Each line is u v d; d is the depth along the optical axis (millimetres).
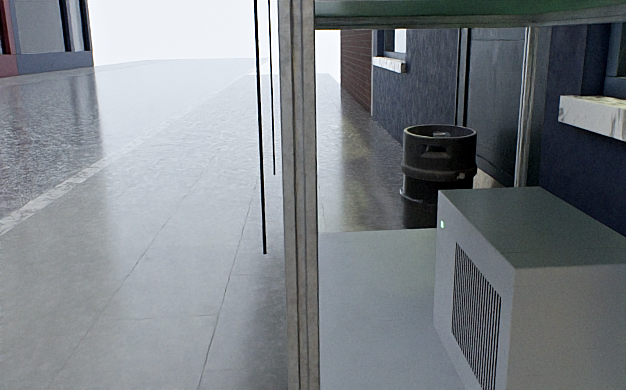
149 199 2964
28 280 1966
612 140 1429
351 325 1132
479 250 827
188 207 2808
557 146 1733
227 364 1433
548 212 914
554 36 1738
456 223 944
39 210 2798
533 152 1925
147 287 1894
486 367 807
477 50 2513
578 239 790
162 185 3252
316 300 433
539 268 696
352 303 1227
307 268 426
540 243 777
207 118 6099
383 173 3455
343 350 1041
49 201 2961
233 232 2428
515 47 2076
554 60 1741
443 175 2243
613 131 1352
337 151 4165
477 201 982
